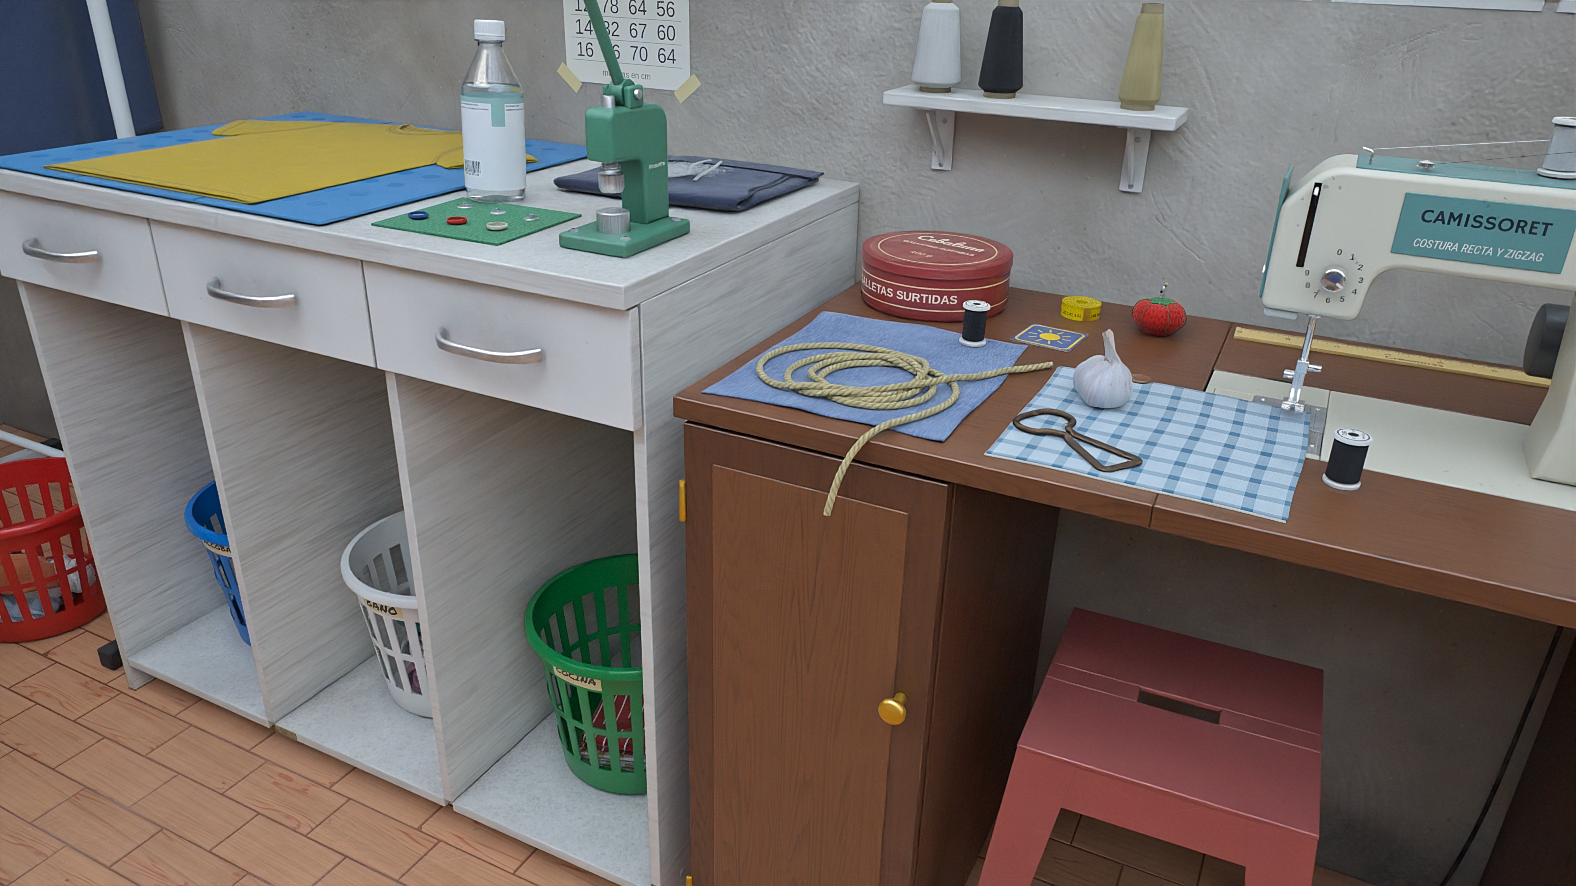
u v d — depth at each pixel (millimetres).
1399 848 1466
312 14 1795
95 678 1836
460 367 1165
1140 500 866
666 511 1177
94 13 1613
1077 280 1383
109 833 1526
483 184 1273
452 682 1452
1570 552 807
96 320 1620
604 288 1024
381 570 1780
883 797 1102
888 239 1336
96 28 1622
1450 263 891
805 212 1330
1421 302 1218
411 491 1307
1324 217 920
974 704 1225
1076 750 1059
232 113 1965
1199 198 1282
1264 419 1017
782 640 1087
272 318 1276
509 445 1455
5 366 2637
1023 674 1479
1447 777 1400
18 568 1927
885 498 972
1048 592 1566
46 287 1547
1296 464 928
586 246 1110
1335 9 1153
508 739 1595
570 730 1493
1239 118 1233
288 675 1650
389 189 1326
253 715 1664
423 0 1684
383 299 1180
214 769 1646
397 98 1780
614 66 1072
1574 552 807
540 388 1124
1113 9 1250
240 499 1507
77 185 1334
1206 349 1192
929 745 1076
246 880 1457
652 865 1354
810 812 1157
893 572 996
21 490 2034
